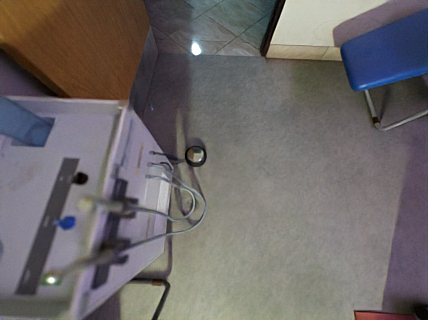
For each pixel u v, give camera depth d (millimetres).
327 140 1033
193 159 941
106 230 315
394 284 782
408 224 871
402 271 800
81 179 364
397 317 734
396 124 958
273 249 827
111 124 421
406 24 765
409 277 791
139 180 469
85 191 364
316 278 787
